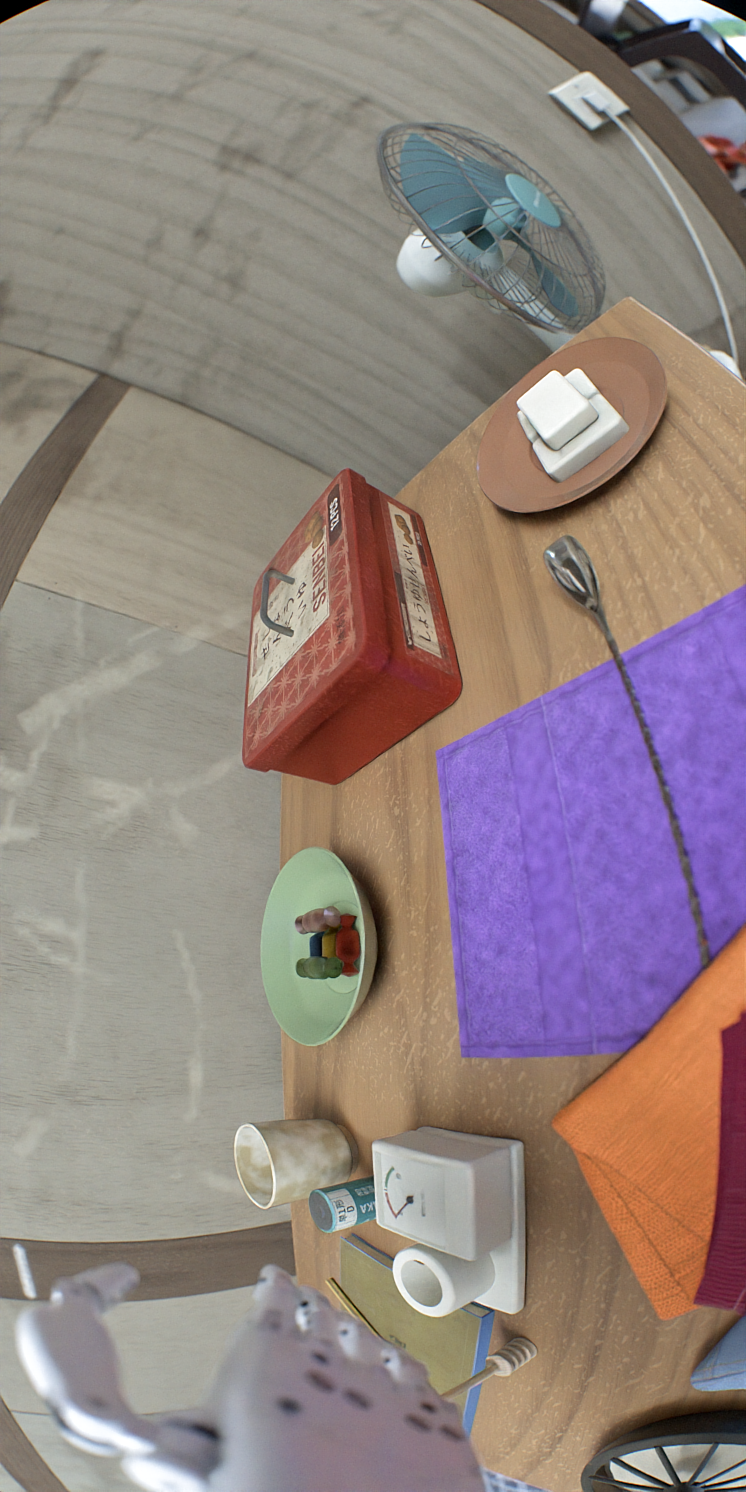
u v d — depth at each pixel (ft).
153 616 1.786
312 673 1.103
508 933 0.866
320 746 1.253
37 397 1.706
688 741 0.677
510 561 1.102
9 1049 0.979
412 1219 0.658
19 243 1.119
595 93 0.558
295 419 2.521
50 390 1.767
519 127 0.894
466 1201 0.598
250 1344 0.218
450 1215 0.607
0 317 1.476
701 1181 0.432
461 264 0.951
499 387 2.345
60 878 1.269
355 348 2.129
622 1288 0.437
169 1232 0.978
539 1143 0.687
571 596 0.876
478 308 1.899
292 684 1.176
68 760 1.407
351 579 1.068
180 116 0.750
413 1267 0.642
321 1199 0.793
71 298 1.544
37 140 0.576
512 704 1.011
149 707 1.655
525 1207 0.649
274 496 2.501
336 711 1.127
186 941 1.446
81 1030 1.135
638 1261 0.428
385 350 2.146
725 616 0.654
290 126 0.922
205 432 2.356
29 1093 0.957
